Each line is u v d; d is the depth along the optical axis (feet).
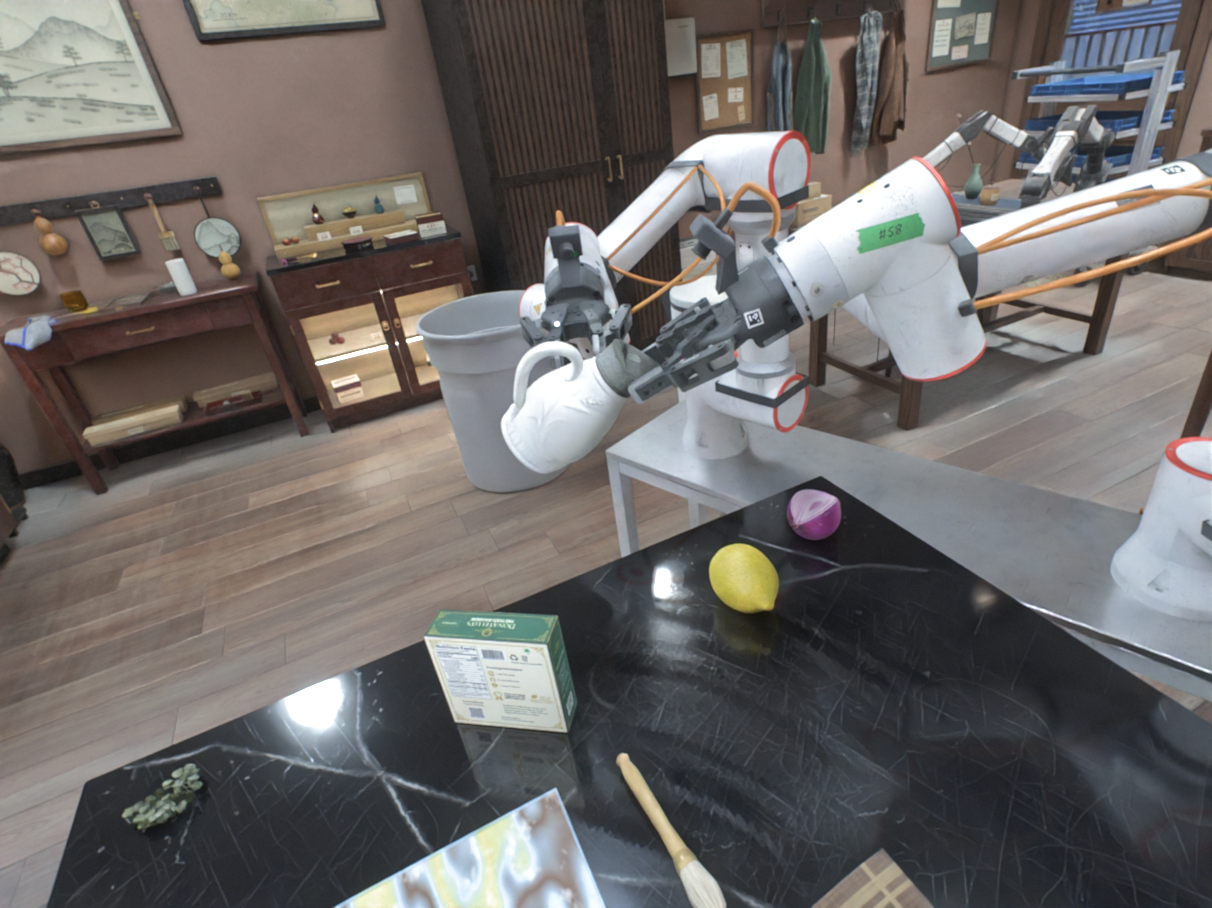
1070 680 2.142
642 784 1.929
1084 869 1.669
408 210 11.273
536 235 10.481
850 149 14.819
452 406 8.234
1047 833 1.750
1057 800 1.820
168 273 10.159
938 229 1.750
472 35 8.991
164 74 9.242
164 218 9.870
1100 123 11.633
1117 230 2.128
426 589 7.129
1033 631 2.330
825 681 2.243
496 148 9.718
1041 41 15.215
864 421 9.220
